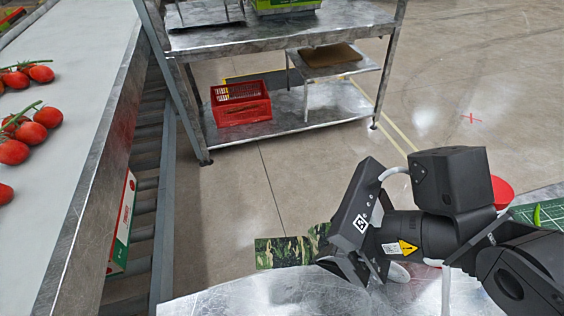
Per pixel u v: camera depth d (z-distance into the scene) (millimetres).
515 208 629
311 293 503
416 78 2685
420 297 496
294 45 1479
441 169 253
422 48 3195
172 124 1414
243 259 1379
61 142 669
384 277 329
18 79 825
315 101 2144
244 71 2846
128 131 770
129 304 772
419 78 2684
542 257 190
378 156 1901
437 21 3847
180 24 1466
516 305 201
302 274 528
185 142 2041
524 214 617
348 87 2290
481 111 2269
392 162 1857
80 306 422
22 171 600
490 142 1989
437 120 2189
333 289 508
